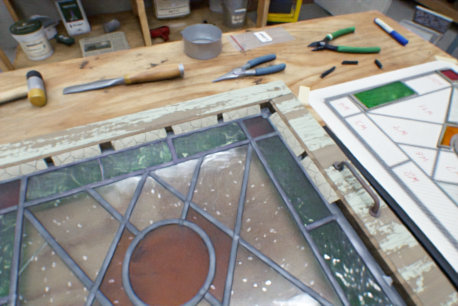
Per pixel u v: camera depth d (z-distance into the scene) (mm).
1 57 1451
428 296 239
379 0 2063
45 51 1645
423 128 433
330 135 407
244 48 576
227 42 591
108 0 2069
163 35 1828
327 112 450
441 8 2517
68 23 1799
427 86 510
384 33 647
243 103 406
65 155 336
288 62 546
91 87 465
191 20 2056
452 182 364
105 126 367
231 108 398
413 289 243
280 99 415
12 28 1530
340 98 476
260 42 596
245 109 401
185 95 468
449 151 402
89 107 442
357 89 495
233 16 1912
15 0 1837
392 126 433
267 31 631
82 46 1739
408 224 315
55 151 337
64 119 422
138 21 2062
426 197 348
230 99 411
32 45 1573
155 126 370
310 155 344
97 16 2066
